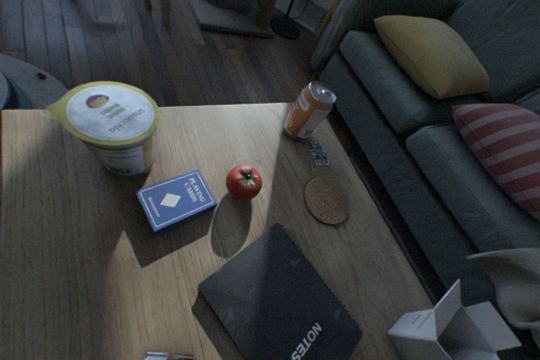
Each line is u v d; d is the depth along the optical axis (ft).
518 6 3.034
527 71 3.051
